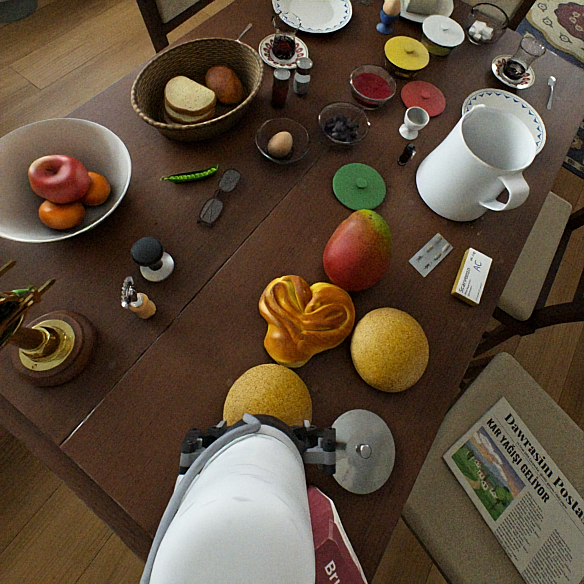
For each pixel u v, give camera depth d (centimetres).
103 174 71.1
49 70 172.7
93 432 55.2
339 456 57.0
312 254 71.7
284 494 19.8
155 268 64.0
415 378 60.2
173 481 54.1
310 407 56.8
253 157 79.1
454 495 82.3
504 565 78.6
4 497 108.8
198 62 83.7
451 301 71.6
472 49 104.0
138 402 57.5
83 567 105.0
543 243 113.2
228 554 17.7
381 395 62.7
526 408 92.1
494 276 75.1
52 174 60.3
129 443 55.2
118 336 61.0
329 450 35.7
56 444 54.2
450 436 87.1
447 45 95.8
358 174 80.0
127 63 180.8
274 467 22.4
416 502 80.7
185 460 34.6
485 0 134.4
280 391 54.9
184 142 78.4
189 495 20.8
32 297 43.8
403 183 81.6
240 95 82.1
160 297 64.5
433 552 78.5
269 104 85.8
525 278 107.3
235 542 17.8
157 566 17.9
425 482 82.5
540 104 98.4
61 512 108.9
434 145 87.4
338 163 81.5
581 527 82.9
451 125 90.8
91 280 64.1
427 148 86.7
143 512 52.3
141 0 104.1
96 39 184.4
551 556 80.0
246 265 69.0
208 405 58.6
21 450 113.4
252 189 75.9
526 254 110.8
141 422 56.5
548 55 107.5
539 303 110.1
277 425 32.2
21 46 176.2
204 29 93.0
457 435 87.4
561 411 93.3
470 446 86.3
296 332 60.6
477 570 77.5
